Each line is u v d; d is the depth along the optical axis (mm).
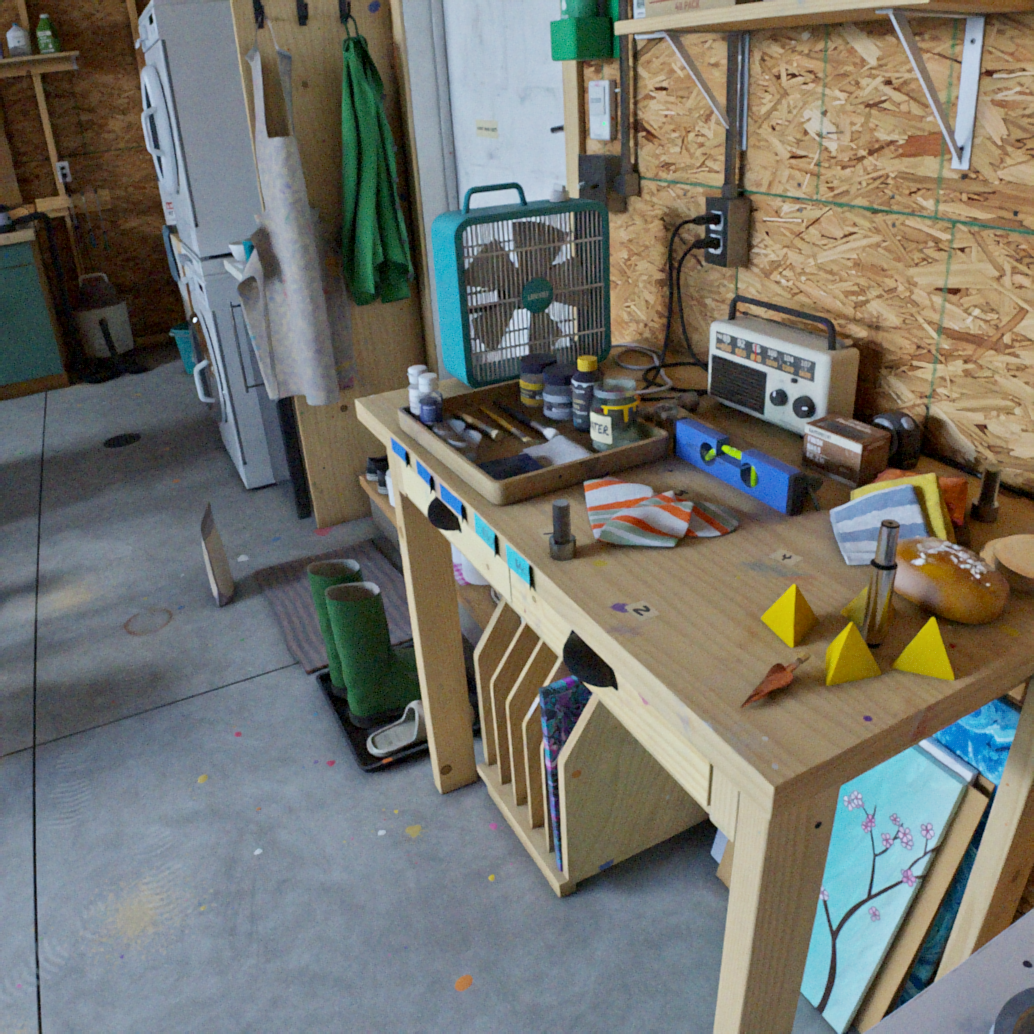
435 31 2383
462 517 1097
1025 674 761
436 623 1646
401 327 2836
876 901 1239
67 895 1611
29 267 4358
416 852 1689
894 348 1150
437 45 2402
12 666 2323
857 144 1112
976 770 1142
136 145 5053
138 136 5039
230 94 2723
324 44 2388
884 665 745
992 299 995
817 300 1256
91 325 4814
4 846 1728
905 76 1016
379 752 1928
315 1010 1385
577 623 870
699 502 1041
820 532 965
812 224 1225
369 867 1660
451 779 1823
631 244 1653
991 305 999
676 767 825
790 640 778
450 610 1650
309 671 2233
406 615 2454
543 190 2126
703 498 1058
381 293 2685
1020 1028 524
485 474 1078
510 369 1479
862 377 1216
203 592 2637
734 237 1336
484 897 1583
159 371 4880
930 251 1057
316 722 2062
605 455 1116
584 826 1487
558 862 1541
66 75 4726
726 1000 856
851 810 1286
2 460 3770
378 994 1410
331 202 2574
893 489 945
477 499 1092
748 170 1312
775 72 1205
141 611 2555
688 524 968
